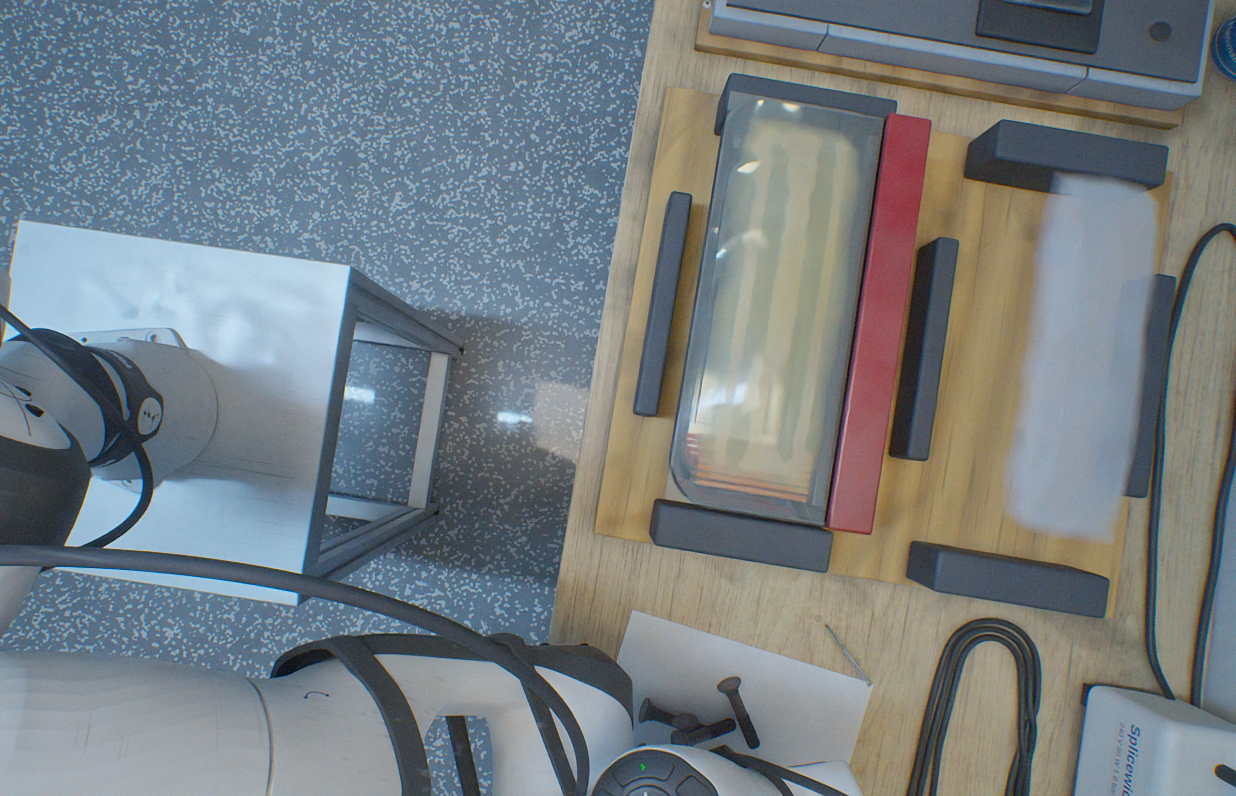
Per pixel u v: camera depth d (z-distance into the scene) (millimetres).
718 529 629
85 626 1591
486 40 1640
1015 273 697
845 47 687
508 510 1600
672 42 722
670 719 682
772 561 628
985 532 688
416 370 1612
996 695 697
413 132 1632
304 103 1635
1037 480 690
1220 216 714
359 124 1633
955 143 702
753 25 677
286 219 1625
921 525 688
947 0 668
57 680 244
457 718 483
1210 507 703
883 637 699
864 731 696
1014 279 697
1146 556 702
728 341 563
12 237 1624
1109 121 718
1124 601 700
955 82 705
